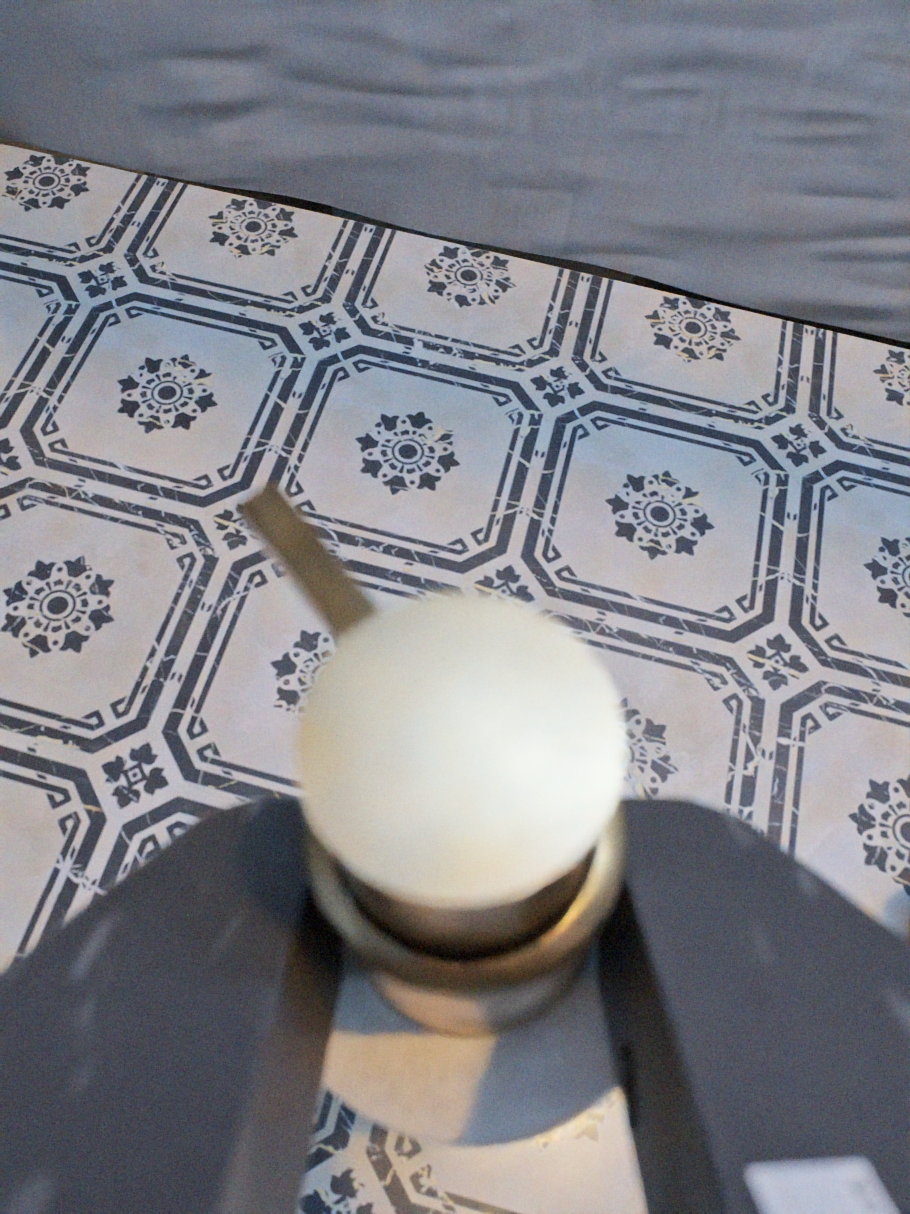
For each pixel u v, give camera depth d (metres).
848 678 0.457
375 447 0.506
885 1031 0.074
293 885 0.096
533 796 0.068
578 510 0.494
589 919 0.085
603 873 0.087
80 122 0.576
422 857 0.066
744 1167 0.062
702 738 0.439
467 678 0.072
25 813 0.408
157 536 0.474
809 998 0.078
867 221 0.500
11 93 0.573
